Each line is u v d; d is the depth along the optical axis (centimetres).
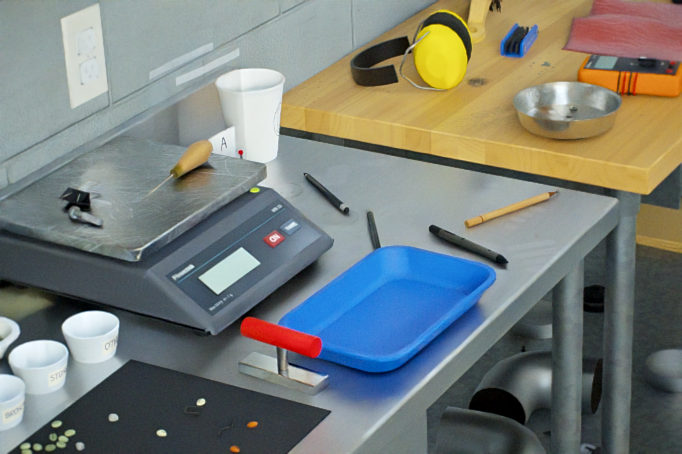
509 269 205.2
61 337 194.5
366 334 191.6
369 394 180.5
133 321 197.3
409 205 222.9
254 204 207.8
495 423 283.8
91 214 200.0
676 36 272.8
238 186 206.0
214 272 196.2
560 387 230.6
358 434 173.5
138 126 228.7
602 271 354.6
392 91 260.4
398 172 232.7
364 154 238.8
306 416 176.6
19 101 210.7
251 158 236.7
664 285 347.9
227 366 187.0
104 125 226.0
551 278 207.4
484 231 214.9
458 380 317.3
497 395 307.7
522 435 280.2
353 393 180.8
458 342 189.7
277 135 237.5
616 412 253.0
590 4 294.0
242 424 175.8
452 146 244.9
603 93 246.4
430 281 202.3
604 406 253.9
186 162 208.5
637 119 246.3
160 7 231.7
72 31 216.1
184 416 177.6
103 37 222.4
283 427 174.9
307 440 172.9
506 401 307.9
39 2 210.5
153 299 192.8
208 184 206.4
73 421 177.6
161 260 194.3
